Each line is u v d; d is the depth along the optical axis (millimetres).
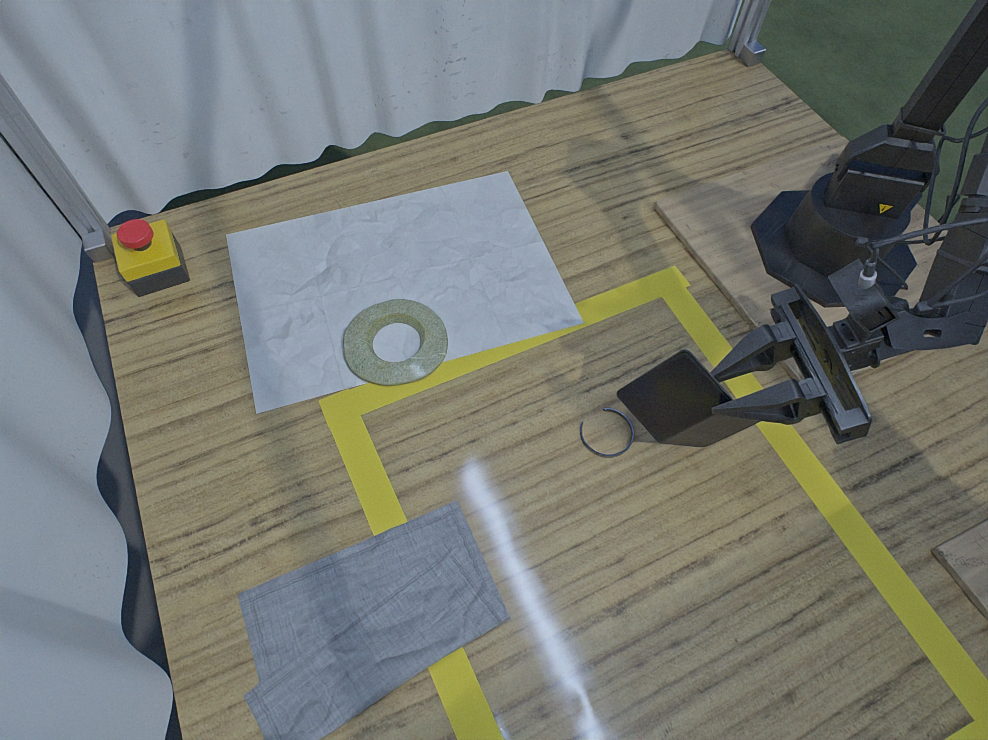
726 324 832
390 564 666
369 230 906
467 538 682
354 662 615
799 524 697
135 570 1085
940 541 689
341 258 879
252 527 686
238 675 612
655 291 858
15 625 433
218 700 601
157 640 1073
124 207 914
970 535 680
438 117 1025
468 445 739
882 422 762
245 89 855
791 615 648
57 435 649
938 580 668
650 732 593
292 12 813
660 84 1088
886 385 789
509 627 638
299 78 876
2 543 486
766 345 590
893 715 603
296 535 682
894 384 790
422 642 620
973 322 541
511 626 638
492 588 656
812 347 620
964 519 702
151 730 561
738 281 853
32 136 734
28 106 751
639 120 1039
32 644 432
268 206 928
